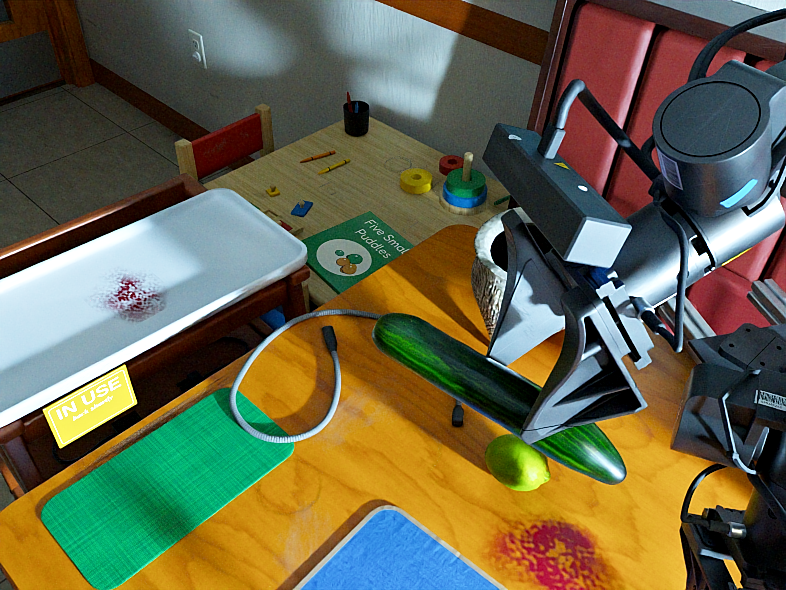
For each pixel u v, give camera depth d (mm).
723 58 1165
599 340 434
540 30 1474
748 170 393
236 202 1220
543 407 470
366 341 967
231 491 795
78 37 2937
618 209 1392
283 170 1718
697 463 837
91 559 735
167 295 1056
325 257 1470
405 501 793
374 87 1903
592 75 1325
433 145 1850
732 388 527
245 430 850
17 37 2863
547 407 474
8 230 2341
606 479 499
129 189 2522
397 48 1780
